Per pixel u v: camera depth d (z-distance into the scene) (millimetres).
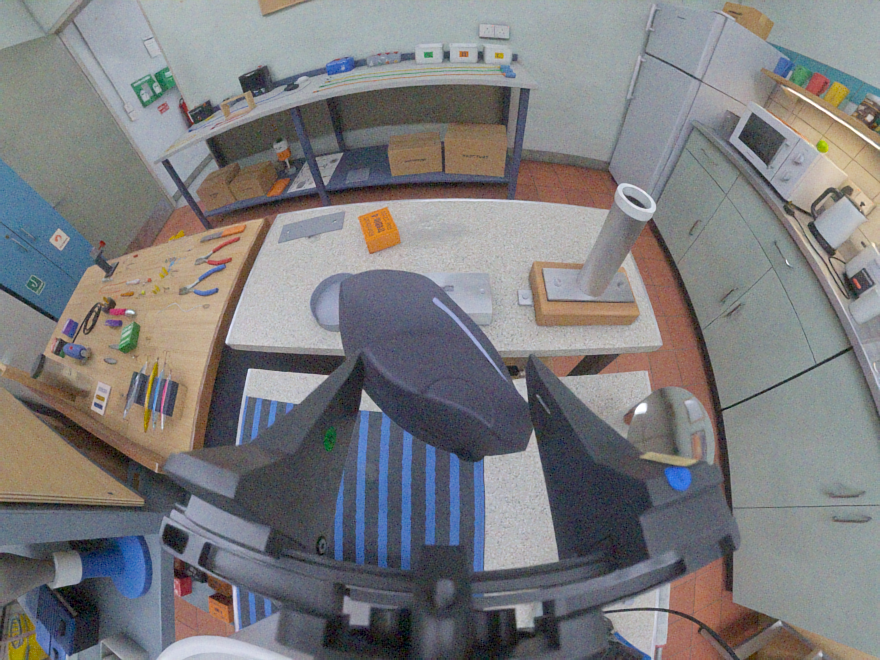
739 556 554
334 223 515
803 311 520
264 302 436
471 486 358
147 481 474
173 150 1031
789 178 534
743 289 847
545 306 382
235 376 478
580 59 1202
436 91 1513
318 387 92
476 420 91
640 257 1518
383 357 81
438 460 377
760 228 701
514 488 355
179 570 365
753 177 662
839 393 348
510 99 1546
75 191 829
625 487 52
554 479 88
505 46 1171
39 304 590
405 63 1232
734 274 900
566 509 78
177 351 389
